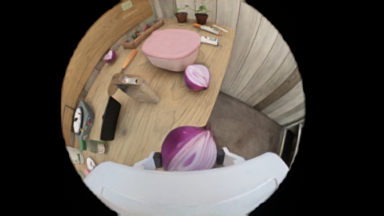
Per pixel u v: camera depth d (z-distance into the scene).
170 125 0.258
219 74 0.291
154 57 0.245
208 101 0.268
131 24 0.390
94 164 0.221
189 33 0.259
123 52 0.396
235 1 0.192
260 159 0.066
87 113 0.255
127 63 0.341
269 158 0.060
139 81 0.183
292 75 0.323
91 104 0.317
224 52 0.321
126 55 0.380
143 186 0.055
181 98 0.278
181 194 0.050
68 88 0.195
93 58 0.299
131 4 0.246
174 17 0.513
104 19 0.187
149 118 0.270
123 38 0.428
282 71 0.402
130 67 0.344
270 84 0.612
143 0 0.282
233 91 1.062
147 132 0.258
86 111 0.259
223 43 0.340
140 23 0.458
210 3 0.299
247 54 0.542
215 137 1.056
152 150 0.242
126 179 0.059
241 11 0.249
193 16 0.458
